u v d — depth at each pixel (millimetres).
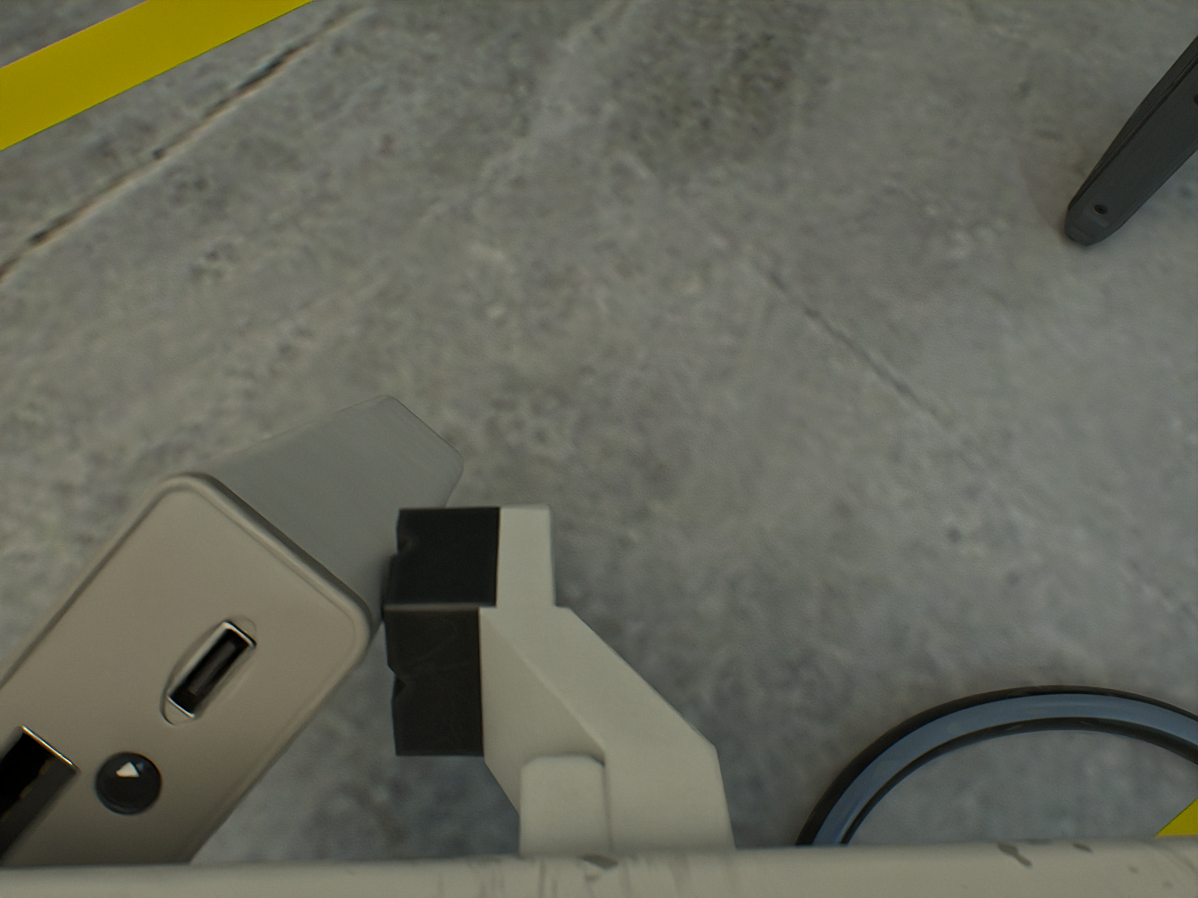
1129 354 320
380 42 341
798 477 301
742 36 350
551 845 68
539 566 94
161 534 83
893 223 330
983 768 277
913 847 61
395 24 344
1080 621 292
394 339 307
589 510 294
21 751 92
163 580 83
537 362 308
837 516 298
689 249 323
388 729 272
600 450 300
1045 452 308
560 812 70
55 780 85
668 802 71
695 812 71
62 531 284
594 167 330
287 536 85
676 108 339
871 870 59
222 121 328
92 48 334
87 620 83
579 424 302
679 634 284
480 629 90
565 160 331
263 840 261
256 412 298
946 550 296
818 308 319
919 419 309
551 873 58
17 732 83
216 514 83
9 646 273
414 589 91
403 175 326
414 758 270
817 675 283
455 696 95
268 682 84
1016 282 326
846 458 304
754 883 58
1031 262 328
